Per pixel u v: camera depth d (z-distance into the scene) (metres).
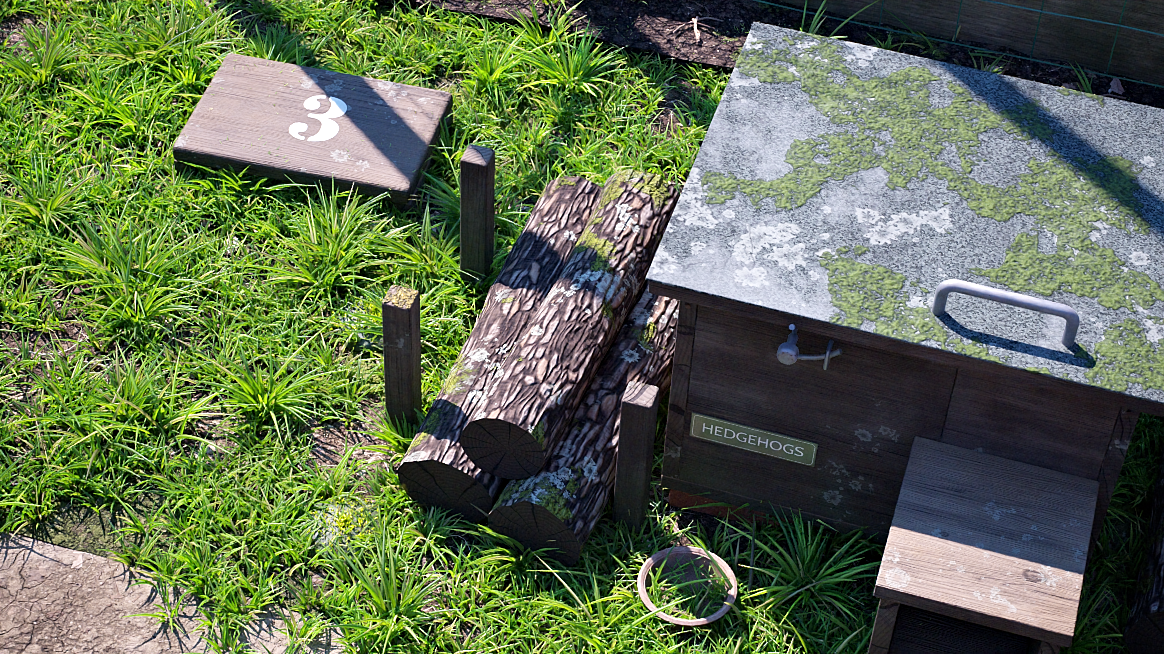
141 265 2.389
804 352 1.979
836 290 1.928
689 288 1.923
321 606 2.076
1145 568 2.083
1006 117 2.123
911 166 2.061
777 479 2.111
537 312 2.206
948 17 2.752
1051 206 2.026
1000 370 1.879
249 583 2.080
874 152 2.074
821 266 1.951
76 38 2.701
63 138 2.586
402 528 2.137
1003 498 1.955
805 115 2.112
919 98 2.140
